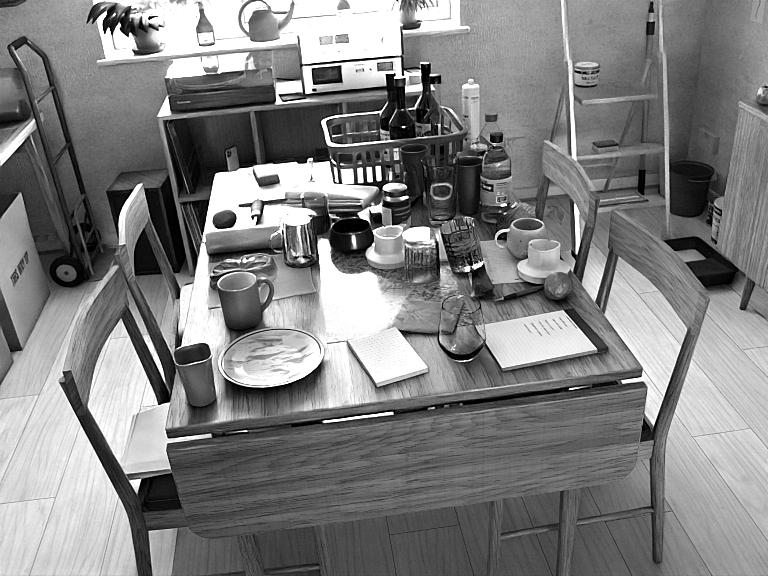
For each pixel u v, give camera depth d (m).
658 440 1.645
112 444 2.392
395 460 1.333
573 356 1.375
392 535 1.999
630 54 3.588
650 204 3.246
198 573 1.924
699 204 3.562
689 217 3.594
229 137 3.464
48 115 3.380
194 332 1.534
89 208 3.493
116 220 3.276
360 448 1.309
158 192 3.216
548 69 3.574
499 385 1.319
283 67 3.414
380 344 1.437
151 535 2.047
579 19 3.476
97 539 2.044
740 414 2.330
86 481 2.248
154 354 2.836
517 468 1.381
